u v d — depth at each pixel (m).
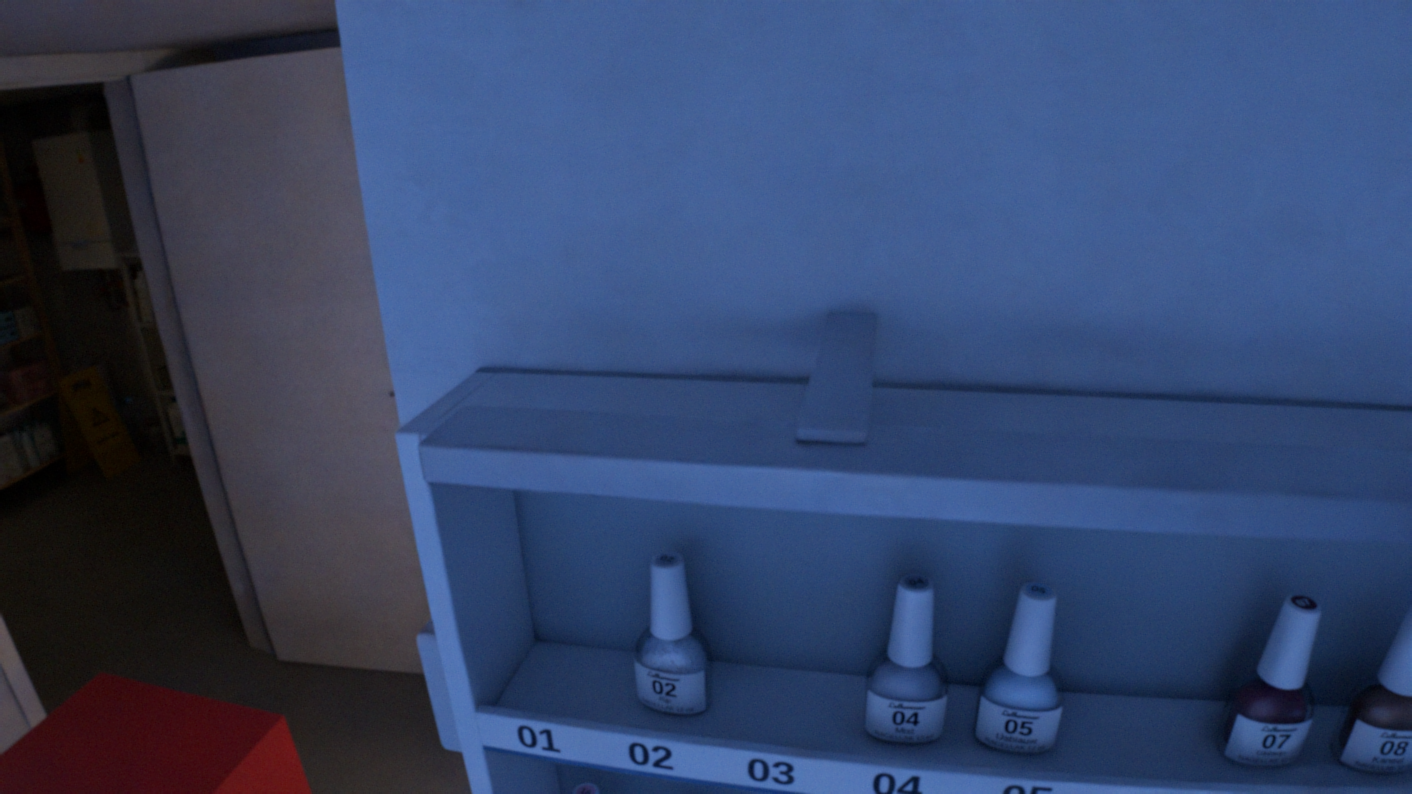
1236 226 0.295
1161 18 0.275
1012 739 0.341
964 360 0.339
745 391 0.345
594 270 0.360
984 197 0.313
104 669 2.777
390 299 0.388
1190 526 0.201
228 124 2.122
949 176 0.313
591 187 0.346
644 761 0.357
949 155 0.310
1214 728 0.347
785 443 0.234
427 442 0.245
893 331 0.341
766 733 0.367
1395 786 0.302
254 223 2.221
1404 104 0.264
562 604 0.424
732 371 0.363
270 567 2.675
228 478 2.559
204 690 2.684
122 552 3.556
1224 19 0.270
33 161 4.342
